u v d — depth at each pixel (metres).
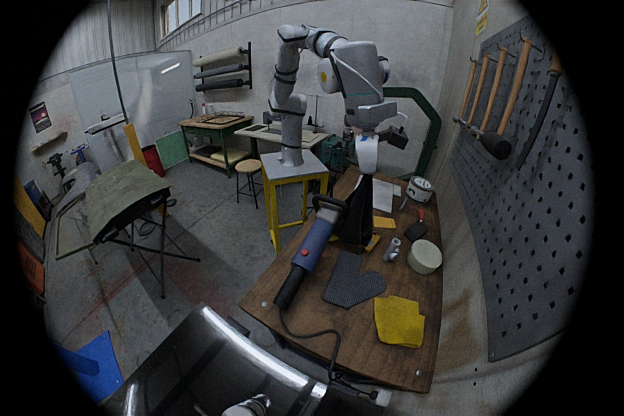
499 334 0.169
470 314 0.298
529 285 0.153
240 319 1.163
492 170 0.385
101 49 1.773
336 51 0.317
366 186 0.531
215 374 0.292
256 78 2.303
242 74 2.364
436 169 1.118
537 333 0.093
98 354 0.587
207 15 1.956
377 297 0.507
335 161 1.928
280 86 0.773
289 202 2.334
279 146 2.790
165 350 0.324
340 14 1.357
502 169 0.331
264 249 1.730
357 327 0.433
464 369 0.207
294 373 0.317
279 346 1.024
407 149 1.868
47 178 1.620
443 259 0.602
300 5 1.444
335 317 0.461
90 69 1.165
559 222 0.128
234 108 2.813
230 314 1.185
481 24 0.403
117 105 1.816
